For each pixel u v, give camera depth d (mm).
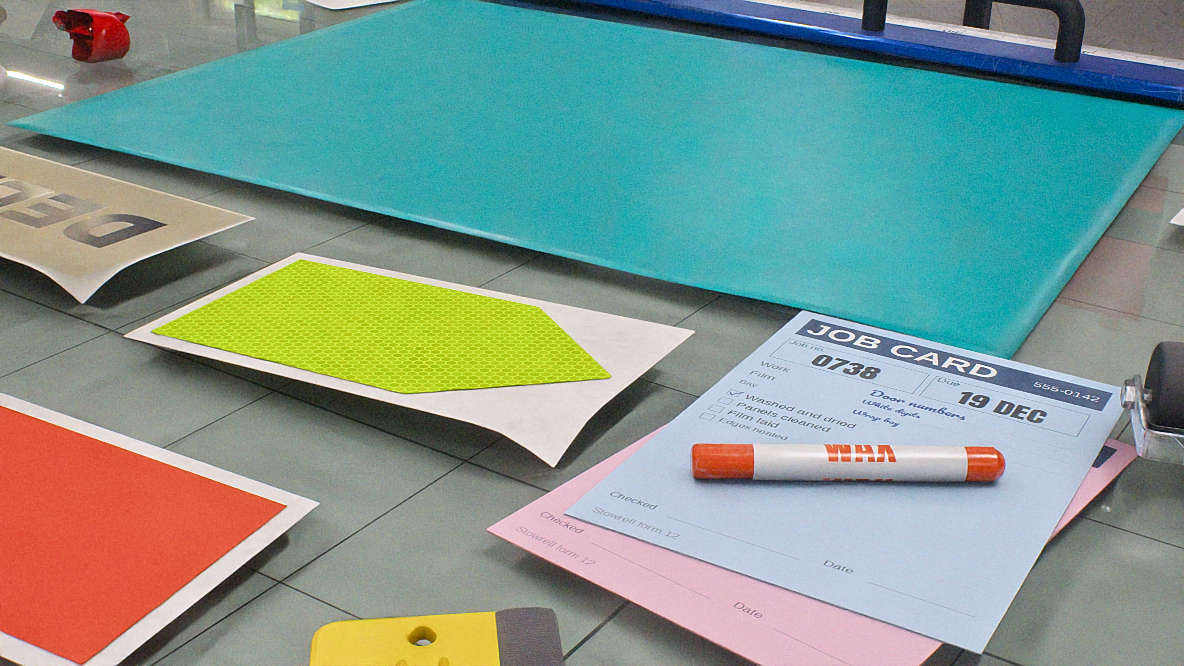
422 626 450
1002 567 495
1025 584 508
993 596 480
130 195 776
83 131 905
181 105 960
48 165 823
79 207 757
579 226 779
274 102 972
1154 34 2981
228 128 918
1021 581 488
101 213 750
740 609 471
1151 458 536
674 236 770
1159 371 554
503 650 438
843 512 524
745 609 471
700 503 527
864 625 465
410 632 447
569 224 782
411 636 448
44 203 764
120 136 898
